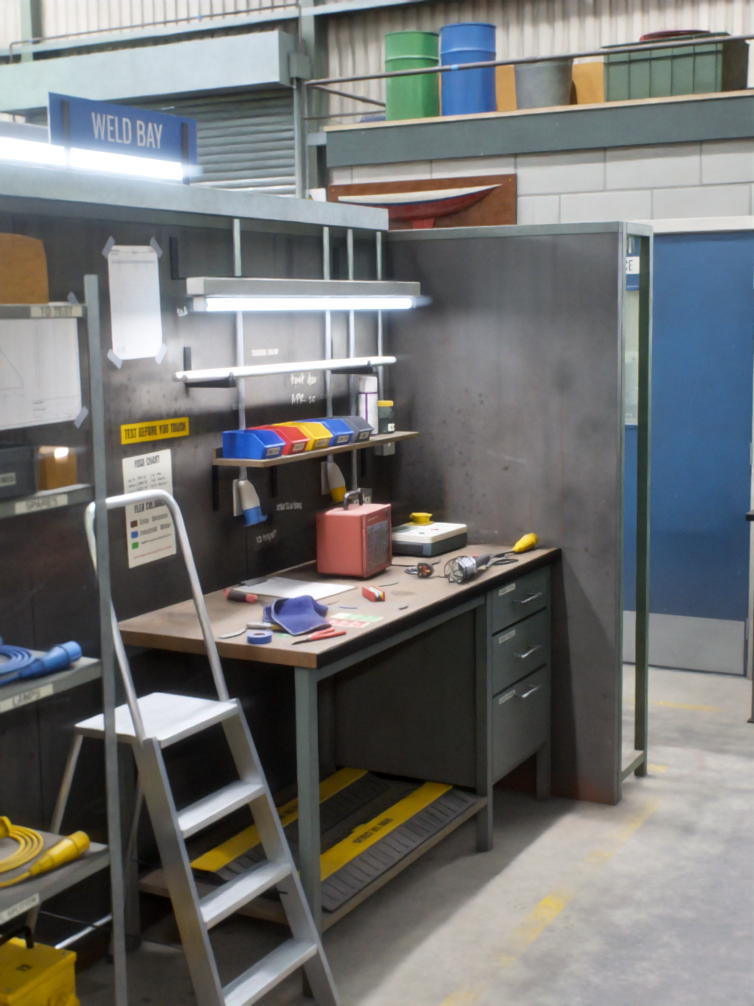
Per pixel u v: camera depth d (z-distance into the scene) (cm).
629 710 595.4
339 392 471.0
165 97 1219.4
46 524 345.3
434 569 437.9
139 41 1275.1
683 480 645.2
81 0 1301.1
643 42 640.0
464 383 488.5
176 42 1257.6
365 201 693.4
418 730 454.1
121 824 372.7
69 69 1240.3
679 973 360.2
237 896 318.0
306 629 354.7
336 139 705.8
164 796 306.5
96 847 304.2
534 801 487.3
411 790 440.0
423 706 452.1
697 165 624.1
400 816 411.3
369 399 460.5
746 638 639.5
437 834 408.9
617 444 465.4
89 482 358.9
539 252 469.3
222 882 373.2
